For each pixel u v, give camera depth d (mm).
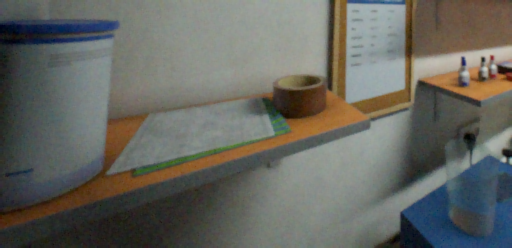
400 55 724
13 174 205
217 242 452
